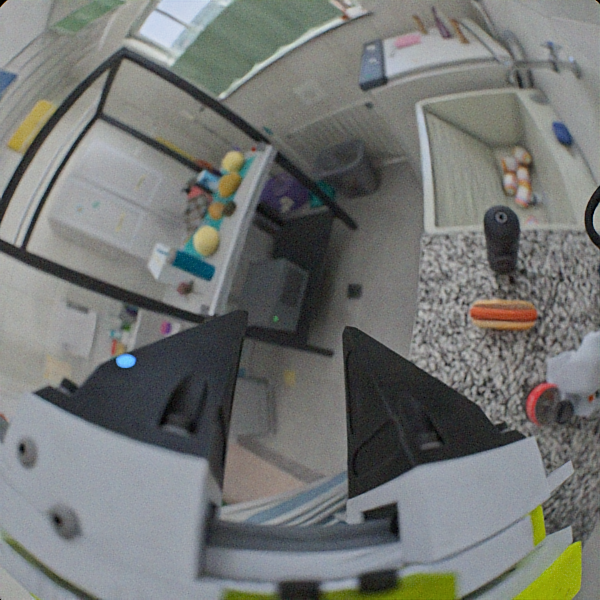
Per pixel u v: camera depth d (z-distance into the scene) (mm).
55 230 1120
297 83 1266
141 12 558
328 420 1508
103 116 888
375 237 1682
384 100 767
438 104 640
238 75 1179
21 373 938
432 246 497
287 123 1656
